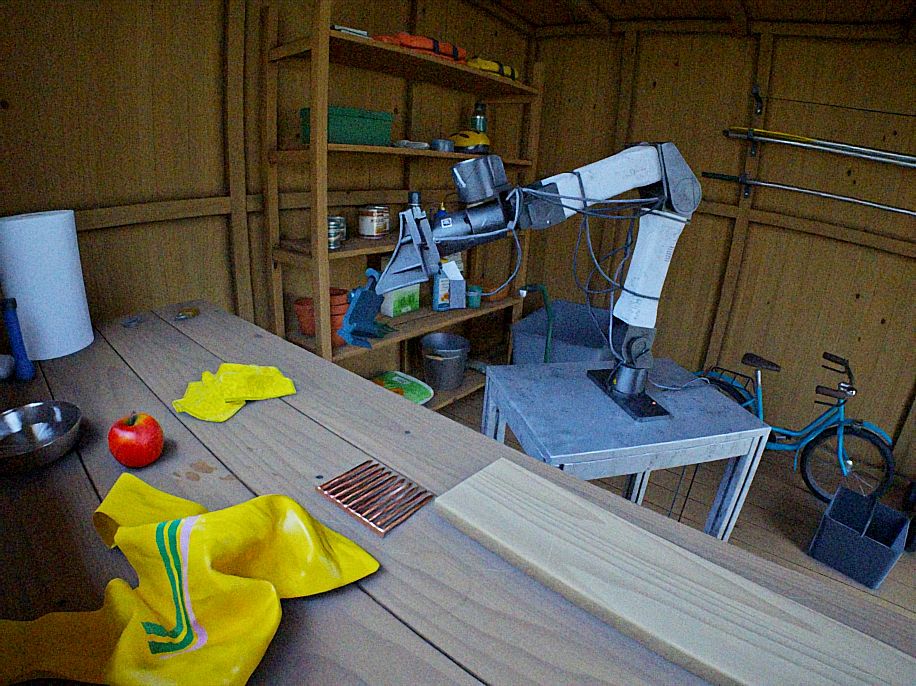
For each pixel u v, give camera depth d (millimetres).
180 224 1499
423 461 607
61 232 766
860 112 1735
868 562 1388
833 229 1939
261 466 568
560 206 673
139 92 1250
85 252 1277
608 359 2455
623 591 395
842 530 1458
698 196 711
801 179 2003
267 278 1835
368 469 574
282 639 351
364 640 360
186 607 328
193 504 457
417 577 429
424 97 2178
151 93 1280
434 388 2478
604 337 831
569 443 714
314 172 1443
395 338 1942
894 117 1649
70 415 581
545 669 344
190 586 321
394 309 2182
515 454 634
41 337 779
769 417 2394
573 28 2456
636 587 400
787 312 2213
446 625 381
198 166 1485
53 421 582
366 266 2224
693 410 837
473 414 2529
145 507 416
